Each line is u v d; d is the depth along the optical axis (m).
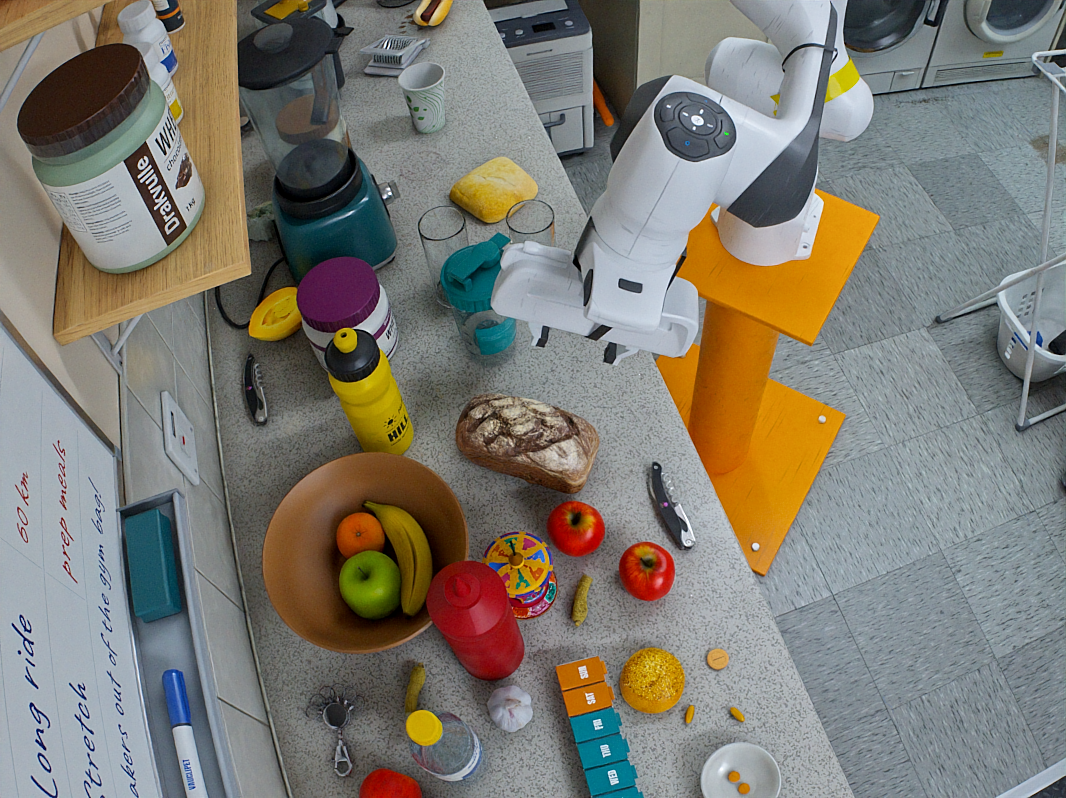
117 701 0.559
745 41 1.174
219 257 0.678
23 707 0.419
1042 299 2.358
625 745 0.920
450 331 1.206
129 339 0.833
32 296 0.609
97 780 0.479
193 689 0.621
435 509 1.025
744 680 0.990
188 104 0.782
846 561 2.045
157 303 0.668
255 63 0.913
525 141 1.400
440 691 0.967
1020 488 2.158
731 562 1.060
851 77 1.127
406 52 1.485
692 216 0.695
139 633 0.639
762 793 0.915
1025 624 1.979
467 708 0.959
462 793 0.911
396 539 0.999
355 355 0.934
